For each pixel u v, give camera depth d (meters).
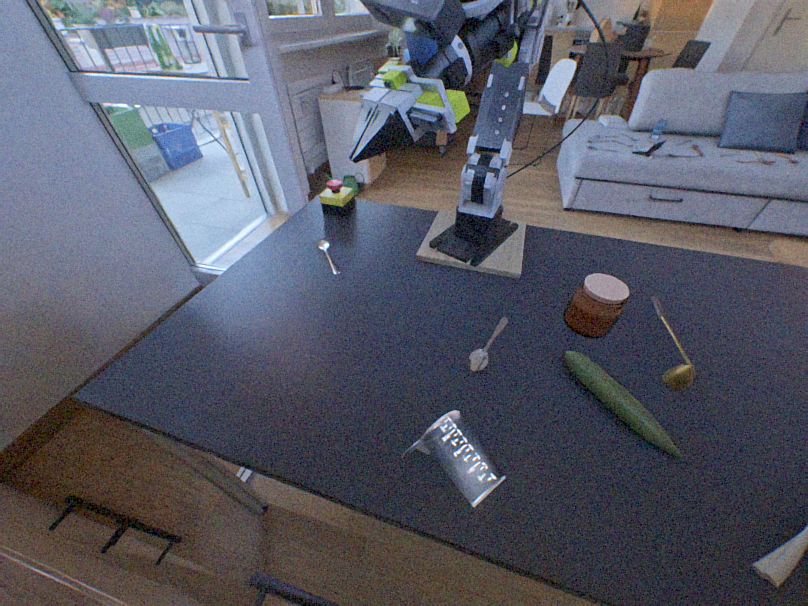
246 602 0.476
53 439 1.107
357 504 0.352
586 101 5.109
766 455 0.392
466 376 0.475
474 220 0.660
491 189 0.593
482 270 0.657
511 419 0.426
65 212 1.040
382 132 0.325
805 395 0.453
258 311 0.575
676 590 0.301
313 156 2.508
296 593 0.286
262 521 0.932
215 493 0.986
